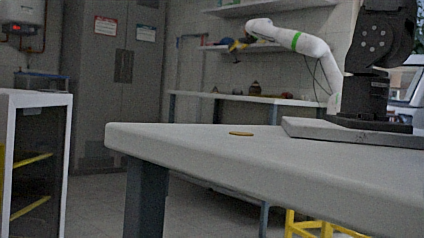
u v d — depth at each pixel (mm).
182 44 4419
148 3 4403
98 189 3648
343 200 248
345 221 247
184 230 2762
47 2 4252
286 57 3329
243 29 3046
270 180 293
